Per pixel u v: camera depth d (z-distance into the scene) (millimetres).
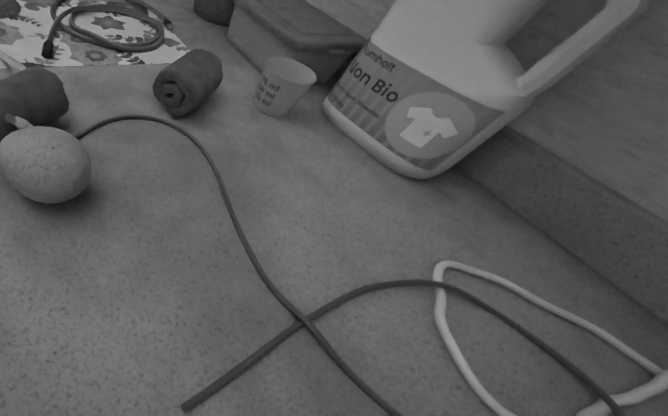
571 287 289
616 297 289
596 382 230
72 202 268
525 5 270
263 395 192
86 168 239
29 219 250
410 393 206
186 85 337
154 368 193
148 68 445
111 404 178
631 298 291
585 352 246
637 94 285
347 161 368
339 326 229
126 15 561
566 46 260
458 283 272
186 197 292
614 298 288
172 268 240
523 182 342
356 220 305
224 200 294
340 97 401
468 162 381
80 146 242
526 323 255
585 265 311
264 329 220
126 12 556
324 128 409
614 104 296
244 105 417
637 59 283
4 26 463
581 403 218
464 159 384
